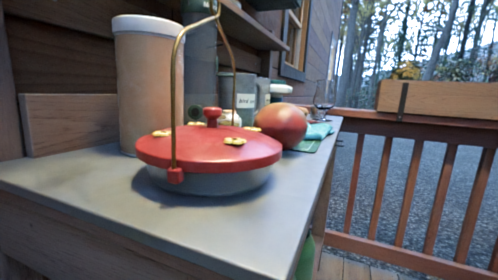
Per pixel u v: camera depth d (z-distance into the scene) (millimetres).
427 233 1261
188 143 235
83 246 243
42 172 282
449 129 1105
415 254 1261
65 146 364
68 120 363
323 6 3185
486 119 1025
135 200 226
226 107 626
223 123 538
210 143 236
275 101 968
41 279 375
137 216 199
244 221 201
